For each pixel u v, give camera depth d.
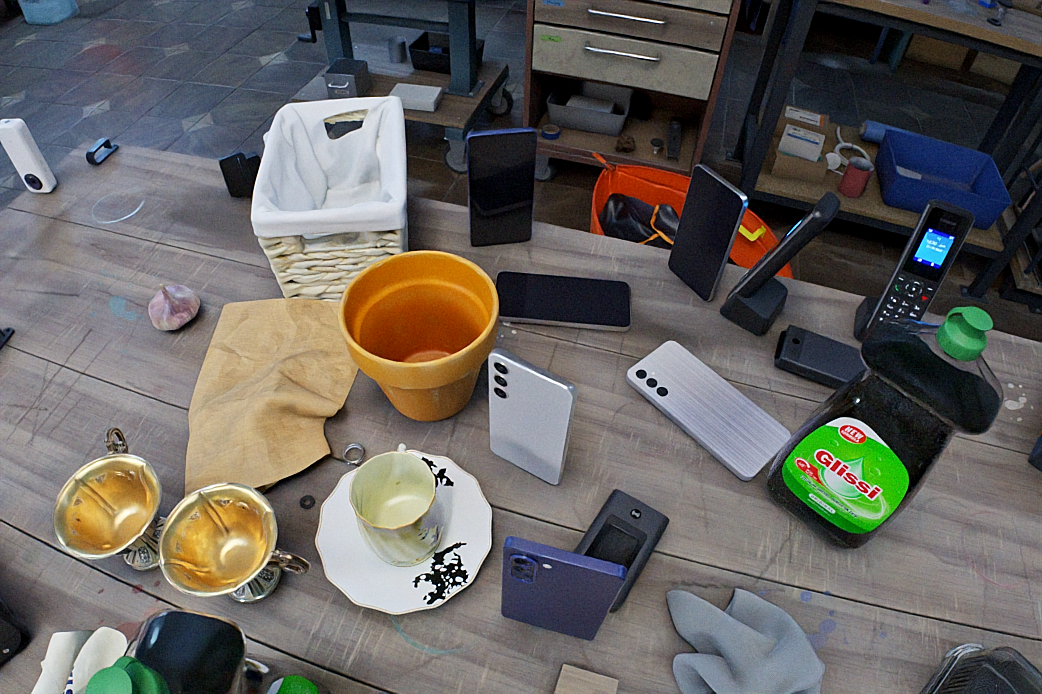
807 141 1.762
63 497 0.470
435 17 3.042
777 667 0.453
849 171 1.747
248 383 0.641
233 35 2.928
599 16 1.615
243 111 2.438
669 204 1.776
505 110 2.375
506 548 0.383
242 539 0.504
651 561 0.542
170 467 0.587
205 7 3.189
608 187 1.753
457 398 0.599
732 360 0.689
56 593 0.499
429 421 0.626
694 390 0.649
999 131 1.850
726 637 0.468
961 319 0.376
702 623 0.480
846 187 1.778
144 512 0.515
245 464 0.553
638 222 1.757
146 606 0.499
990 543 0.547
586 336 0.707
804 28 1.433
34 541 0.528
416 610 0.491
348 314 0.563
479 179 0.716
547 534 0.557
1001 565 0.532
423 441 0.615
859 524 0.510
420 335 0.659
